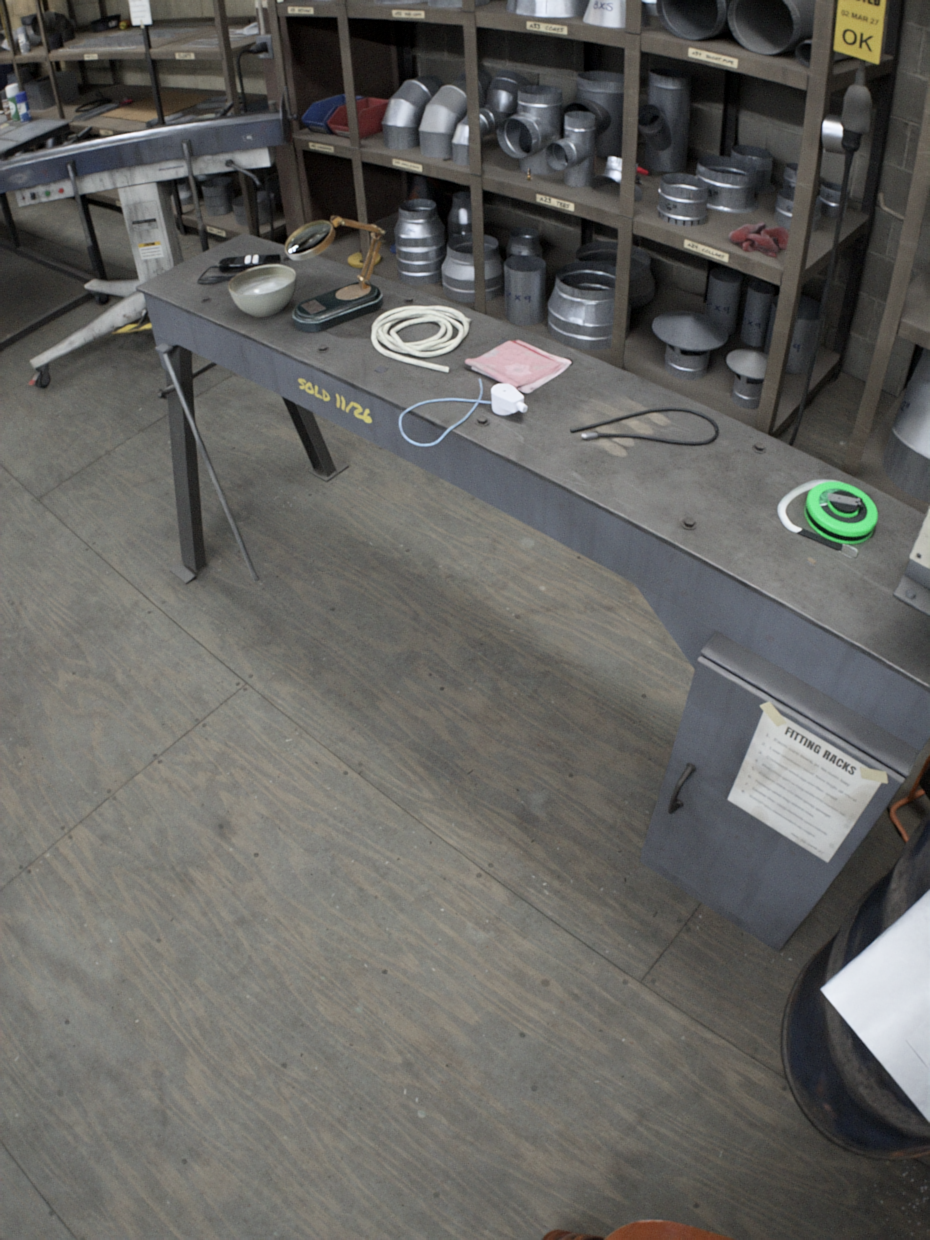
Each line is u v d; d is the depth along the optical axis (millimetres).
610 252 3413
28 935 1763
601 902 1791
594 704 2145
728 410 2783
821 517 1261
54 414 3185
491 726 2119
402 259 3402
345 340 1712
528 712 2141
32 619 2438
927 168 1740
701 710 1372
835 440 2823
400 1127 1479
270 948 1752
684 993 1632
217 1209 1355
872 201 2505
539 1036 1597
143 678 2269
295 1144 1456
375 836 1931
